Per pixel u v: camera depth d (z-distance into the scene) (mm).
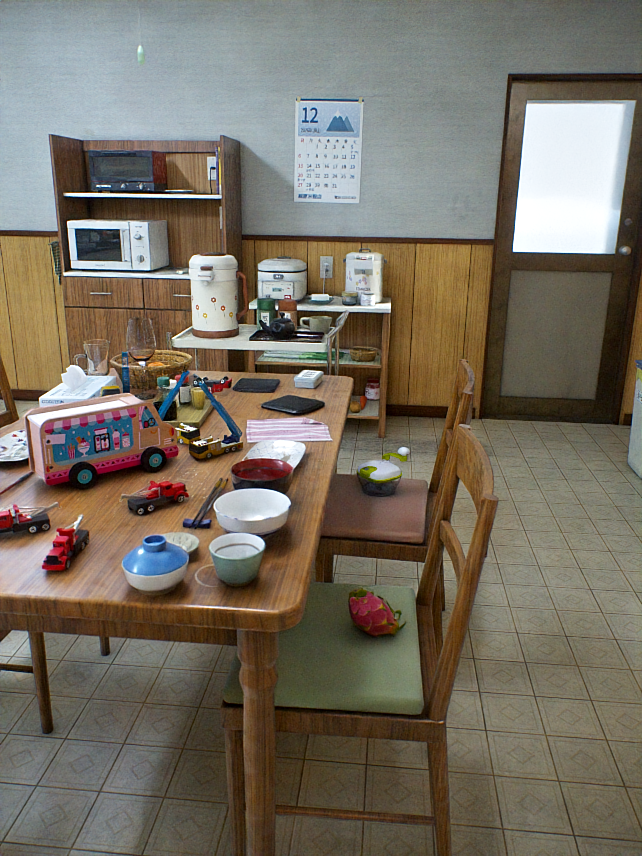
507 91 3833
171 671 2022
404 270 4185
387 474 2067
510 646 2158
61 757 1707
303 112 3974
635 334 4166
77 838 1493
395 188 4051
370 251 3906
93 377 1999
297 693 1258
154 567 1005
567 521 3010
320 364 3939
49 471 1366
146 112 4058
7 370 4630
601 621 2293
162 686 1960
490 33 3766
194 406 1915
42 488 1402
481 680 2003
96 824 1527
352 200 4091
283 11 3831
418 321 4268
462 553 1386
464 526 2950
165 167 4046
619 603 2398
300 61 3898
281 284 3857
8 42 4017
